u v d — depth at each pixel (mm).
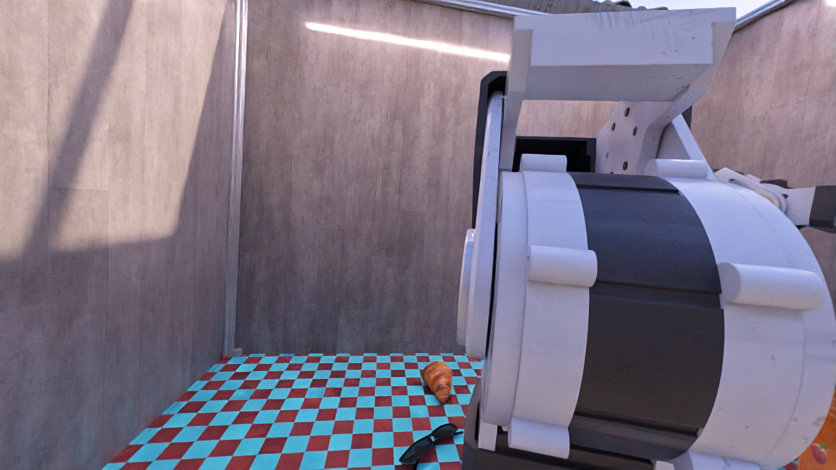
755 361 60
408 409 650
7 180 327
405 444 554
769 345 59
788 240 66
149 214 523
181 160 594
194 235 650
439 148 876
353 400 667
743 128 833
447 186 887
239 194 797
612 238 69
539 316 67
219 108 714
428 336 907
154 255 540
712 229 68
